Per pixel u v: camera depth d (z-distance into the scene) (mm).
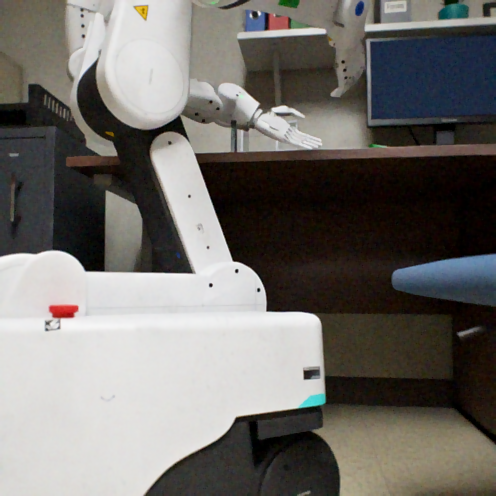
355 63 1182
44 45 2112
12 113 1510
